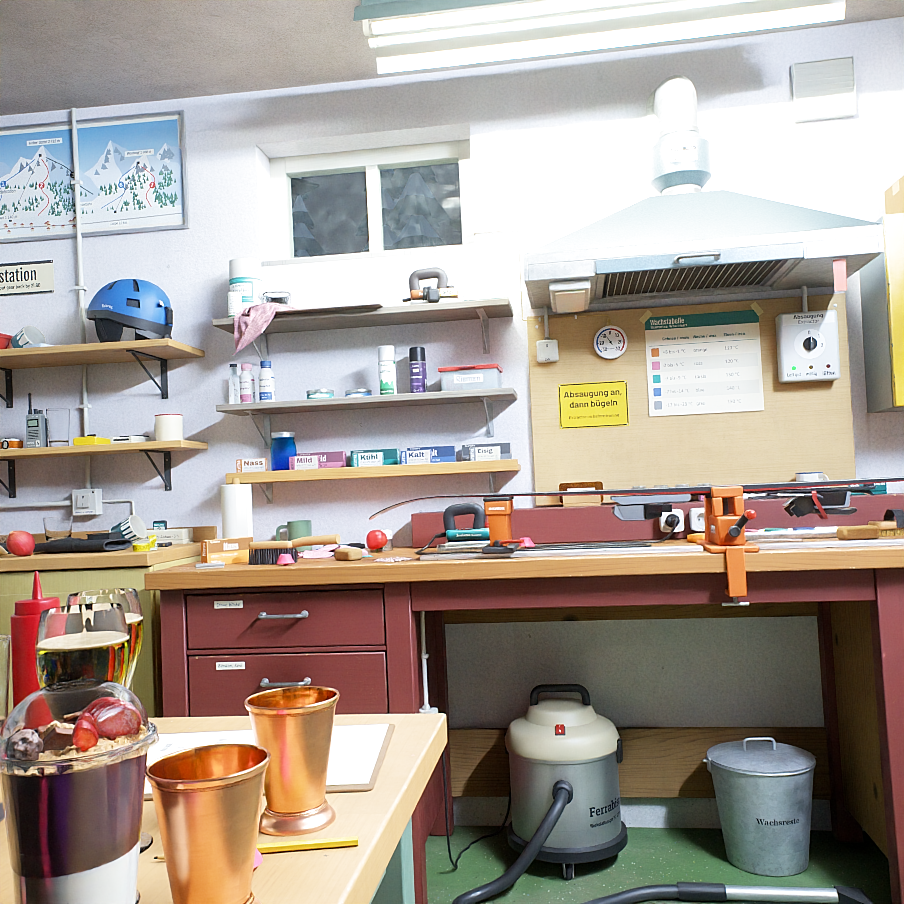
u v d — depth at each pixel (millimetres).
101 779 531
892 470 2629
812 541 2307
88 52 2641
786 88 2700
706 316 2691
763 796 2328
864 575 2097
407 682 2226
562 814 2358
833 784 2555
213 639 2302
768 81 2708
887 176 2654
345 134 2883
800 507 2146
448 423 2811
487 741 2728
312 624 2267
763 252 2304
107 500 2948
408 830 1061
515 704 2759
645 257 2344
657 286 2586
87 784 526
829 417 2637
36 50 2621
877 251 2270
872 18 2661
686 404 2689
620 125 2764
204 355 2921
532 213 2793
